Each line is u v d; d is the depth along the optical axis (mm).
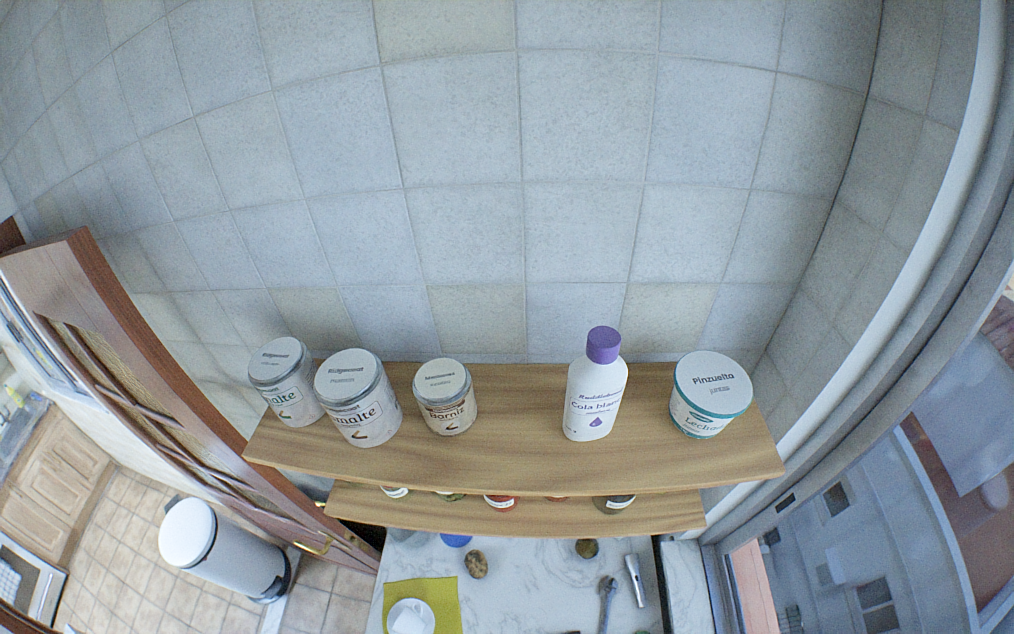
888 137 265
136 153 374
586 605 826
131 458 1611
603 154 381
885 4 202
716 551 817
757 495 624
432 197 428
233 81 327
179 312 596
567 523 658
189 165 395
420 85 342
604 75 326
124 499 1676
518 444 489
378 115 364
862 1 213
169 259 507
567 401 446
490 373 597
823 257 411
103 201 424
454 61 326
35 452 1113
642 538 966
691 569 798
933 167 210
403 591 872
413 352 612
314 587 1480
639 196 410
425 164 401
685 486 419
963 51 127
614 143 372
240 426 899
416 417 532
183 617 1176
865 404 384
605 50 310
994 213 176
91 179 394
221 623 1217
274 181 416
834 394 414
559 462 462
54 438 1305
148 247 491
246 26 286
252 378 449
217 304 572
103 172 388
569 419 456
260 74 325
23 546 746
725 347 565
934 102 187
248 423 876
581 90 338
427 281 512
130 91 312
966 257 216
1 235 363
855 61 261
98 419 1246
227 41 294
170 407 459
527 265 485
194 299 568
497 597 862
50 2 168
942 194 209
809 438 492
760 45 280
